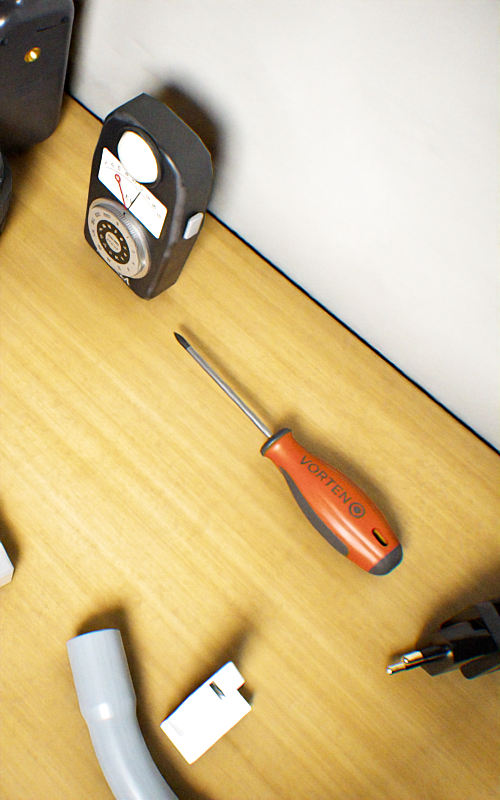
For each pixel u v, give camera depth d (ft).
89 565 1.543
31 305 1.760
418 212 1.544
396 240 1.610
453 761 1.456
